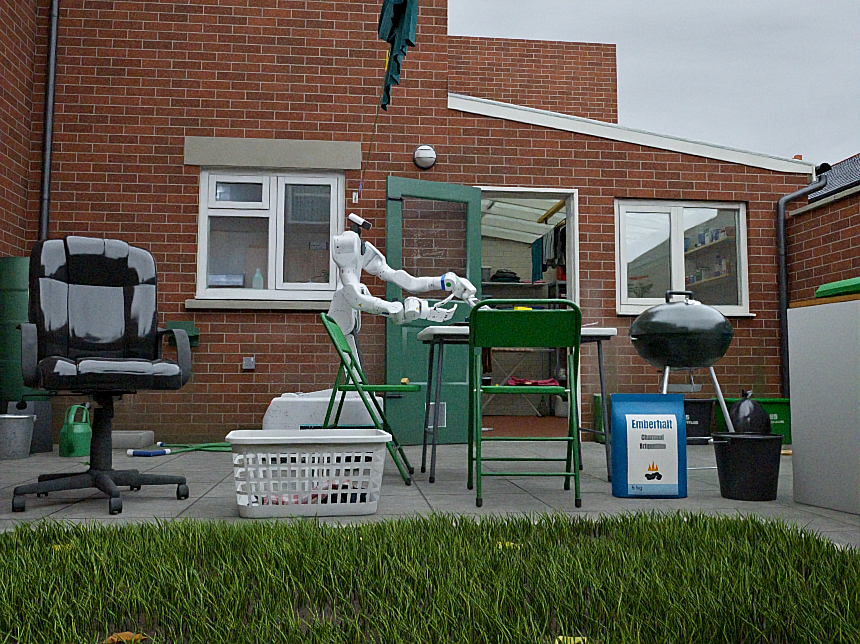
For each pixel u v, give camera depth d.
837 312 2.768
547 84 10.689
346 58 5.927
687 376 6.018
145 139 5.717
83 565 1.840
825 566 1.730
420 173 5.918
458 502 2.945
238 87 5.821
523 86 10.649
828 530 2.387
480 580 1.656
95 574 1.665
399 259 5.529
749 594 1.379
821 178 6.217
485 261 10.398
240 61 5.838
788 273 6.140
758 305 6.126
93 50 5.727
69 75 5.694
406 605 1.485
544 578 1.575
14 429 4.416
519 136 6.025
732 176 6.189
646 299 6.076
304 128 5.850
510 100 10.614
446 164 5.945
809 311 2.900
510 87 10.628
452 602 1.477
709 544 1.965
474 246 5.815
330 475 2.621
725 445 3.011
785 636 1.366
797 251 6.017
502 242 10.444
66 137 5.657
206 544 1.927
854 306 2.693
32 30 5.623
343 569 1.730
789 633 1.260
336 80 5.906
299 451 2.597
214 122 5.781
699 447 5.375
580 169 6.057
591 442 5.808
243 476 3.713
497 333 2.987
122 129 5.705
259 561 1.771
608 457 3.544
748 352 6.087
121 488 3.280
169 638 1.366
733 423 5.263
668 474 3.050
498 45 10.658
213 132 5.775
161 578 1.622
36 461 4.327
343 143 5.861
